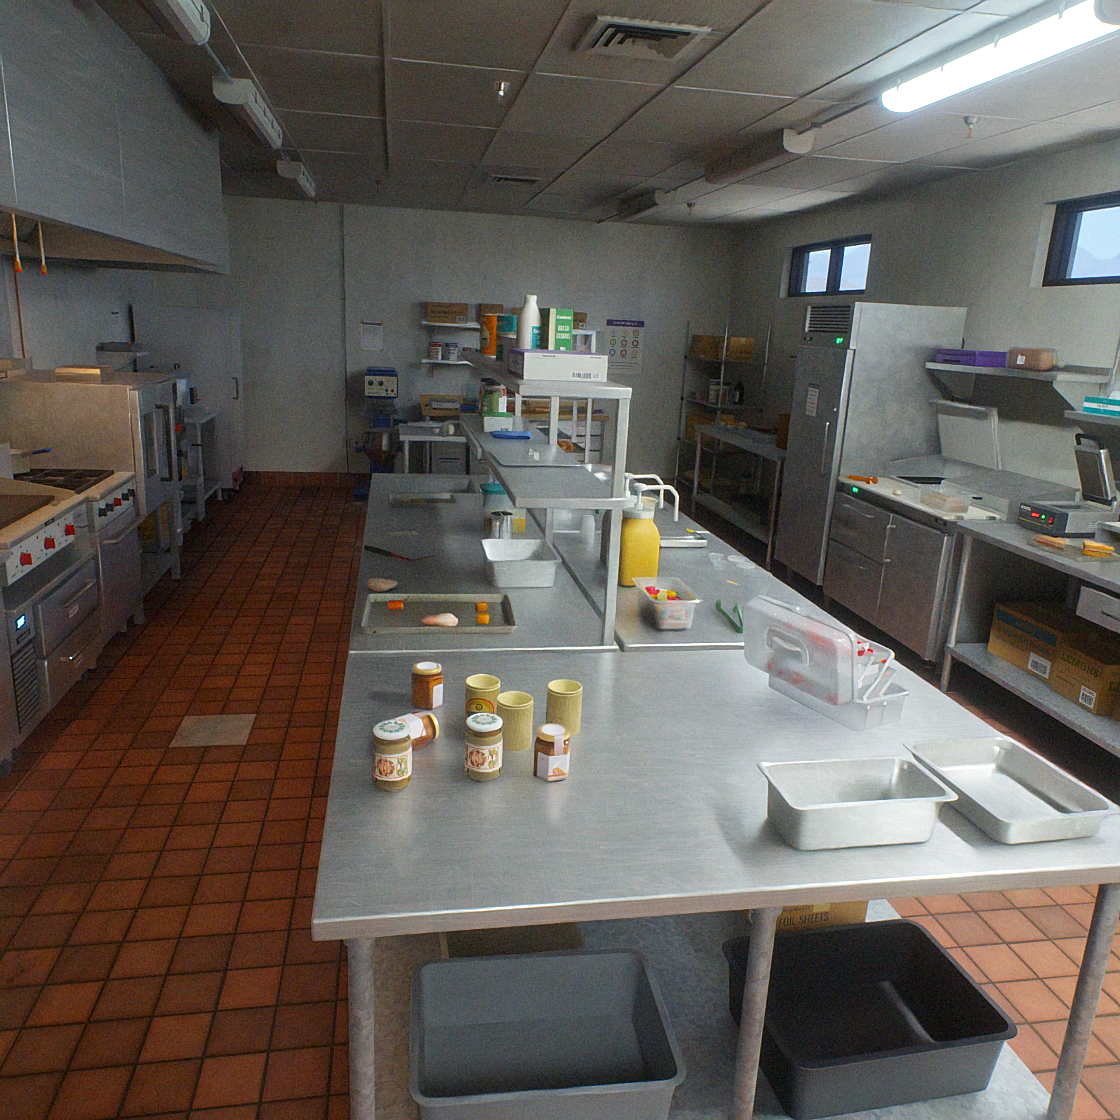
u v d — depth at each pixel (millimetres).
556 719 1992
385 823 1627
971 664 4471
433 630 2598
